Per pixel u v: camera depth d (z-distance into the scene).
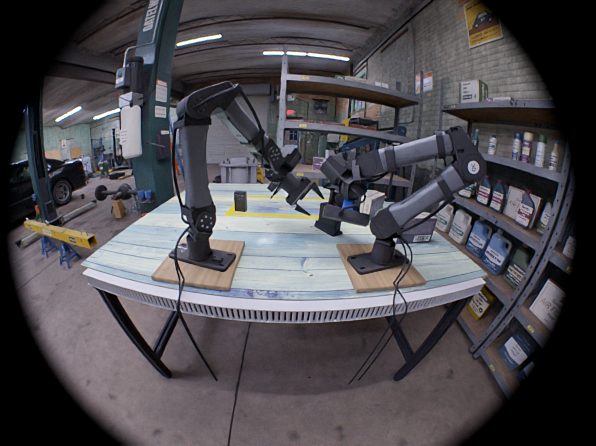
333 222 0.673
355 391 0.718
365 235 0.691
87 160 6.777
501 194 0.829
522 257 0.626
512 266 0.695
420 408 0.537
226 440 0.446
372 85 1.219
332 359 0.924
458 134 0.275
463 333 0.921
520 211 0.654
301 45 3.655
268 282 0.441
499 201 0.850
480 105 0.802
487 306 0.827
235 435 0.479
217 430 0.485
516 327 0.639
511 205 0.804
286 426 0.551
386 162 0.403
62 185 2.724
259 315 0.372
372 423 0.529
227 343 0.987
